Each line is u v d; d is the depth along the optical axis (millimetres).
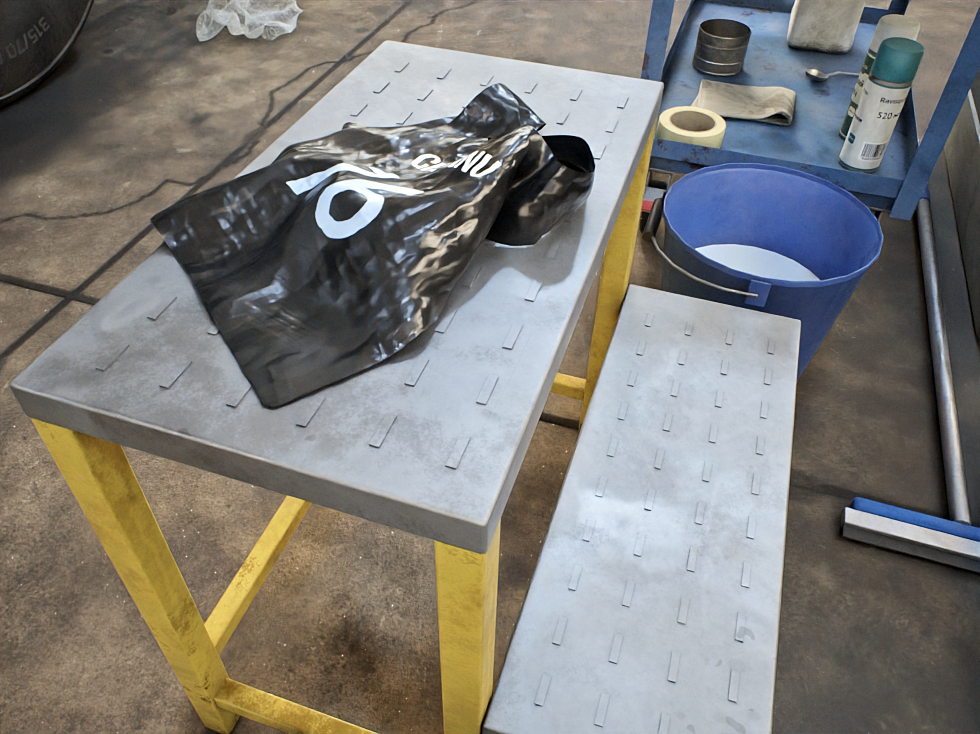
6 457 1061
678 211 1130
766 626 629
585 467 743
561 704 582
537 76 781
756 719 576
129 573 601
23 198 1522
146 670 852
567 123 710
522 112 684
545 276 547
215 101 1830
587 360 1213
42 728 806
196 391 462
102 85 1883
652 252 1420
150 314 510
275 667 856
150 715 817
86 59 1989
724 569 666
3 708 820
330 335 493
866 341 1253
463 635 488
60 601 909
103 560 949
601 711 577
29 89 1827
